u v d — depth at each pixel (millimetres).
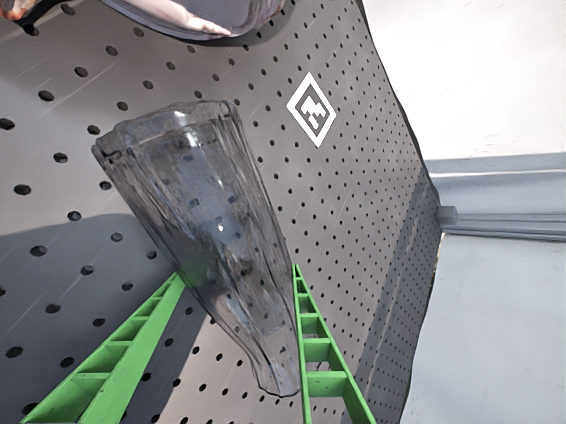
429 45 298
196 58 161
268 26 202
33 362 111
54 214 115
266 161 203
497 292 435
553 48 255
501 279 440
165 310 115
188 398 161
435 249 528
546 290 390
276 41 208
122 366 84
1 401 105
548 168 361
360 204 310
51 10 113
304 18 231
